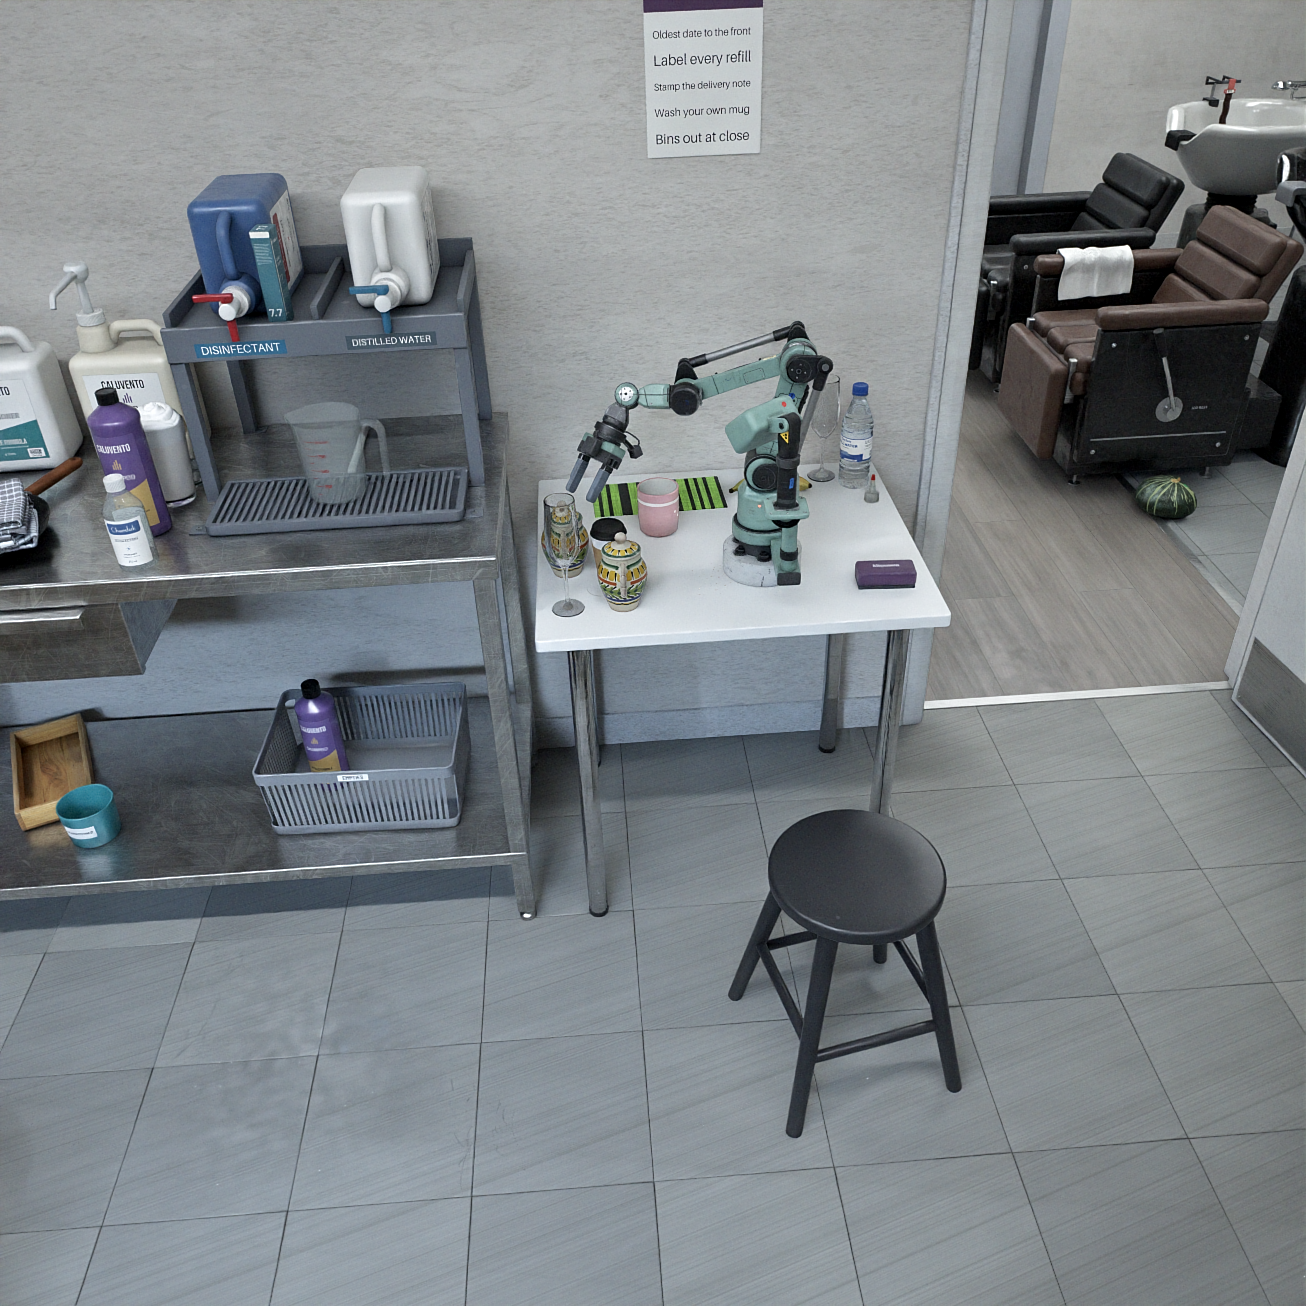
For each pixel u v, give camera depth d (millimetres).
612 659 2792
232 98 2053
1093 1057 2135
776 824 2667
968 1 2042
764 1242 1874
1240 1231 1863
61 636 1950
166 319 1942
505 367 2364
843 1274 1828
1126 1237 1861
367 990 2316
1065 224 4758
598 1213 1923
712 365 2390
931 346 2398
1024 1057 2140
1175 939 2354
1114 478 4021
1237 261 3709
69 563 1937
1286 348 3973
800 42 2061
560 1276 1840
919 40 2072
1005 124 5843
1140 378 3686
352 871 2332
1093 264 4008
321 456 1974
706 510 2356
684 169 2170
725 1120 2055
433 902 2505
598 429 1991
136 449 1918
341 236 2198
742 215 2224
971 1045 2164
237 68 2027
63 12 1962
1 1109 2122
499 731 2158
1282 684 2767
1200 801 2683
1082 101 5698
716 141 2142
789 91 2106
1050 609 3361
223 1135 2063
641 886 2522
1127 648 3190
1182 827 2615
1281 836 2582
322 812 2364
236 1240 1905
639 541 2260
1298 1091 2064
